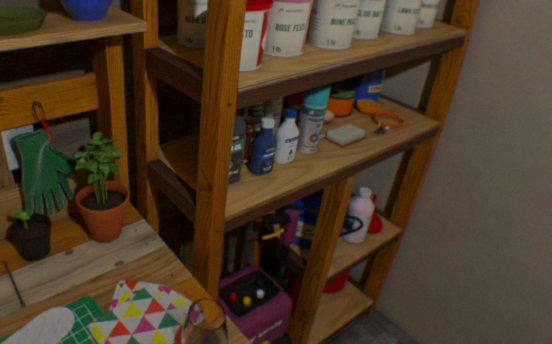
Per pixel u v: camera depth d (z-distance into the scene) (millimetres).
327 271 1374
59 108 976
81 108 1007
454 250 1495
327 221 1278
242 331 1254
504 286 1347
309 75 885
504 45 1181
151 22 958
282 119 1357
